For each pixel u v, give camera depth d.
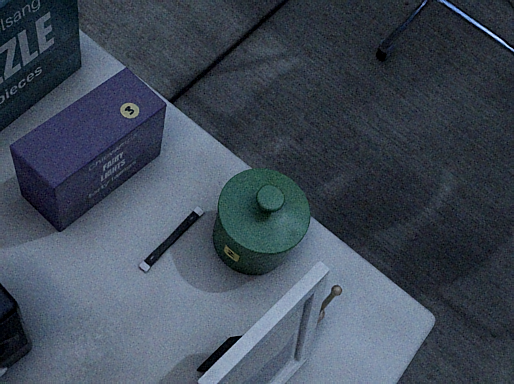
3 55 0.763
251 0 2.049
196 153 0.907
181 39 1.927
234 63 1.927
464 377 1.634
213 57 1.922
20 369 0.740
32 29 0.778
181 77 1.867
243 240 0.760
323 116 1.906
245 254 0.779
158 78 1.850
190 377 0.771
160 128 0.828
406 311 0.864
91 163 0.743
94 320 0.779
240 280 0.837
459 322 1.698
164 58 1.885
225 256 0.821
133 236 0.835
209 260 0.840
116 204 0.850
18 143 0.728
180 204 0.867
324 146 1.859
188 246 0.843
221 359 0.580
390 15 2.137
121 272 0.811
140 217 0.848
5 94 0.817
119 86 0.787
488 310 1.730
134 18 1.926
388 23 2.120
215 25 1.976
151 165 0.885
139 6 1.950
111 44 1.869
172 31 1.934
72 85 0.916
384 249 1.749
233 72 1.912
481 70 2.107
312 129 1.878
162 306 0.802
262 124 1.851
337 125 1.901
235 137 1.814
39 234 0.812
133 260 0.820
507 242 1.836
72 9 0.822
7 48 0.761
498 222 1.860
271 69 1.945
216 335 0.799
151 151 0.860
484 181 1.914
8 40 0.754
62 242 0.813
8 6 0.716
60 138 0.741
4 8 0.713
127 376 0.758
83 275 0.800
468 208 1.861
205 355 0.786
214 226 0.831
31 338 0.756
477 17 2.209
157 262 0.825
